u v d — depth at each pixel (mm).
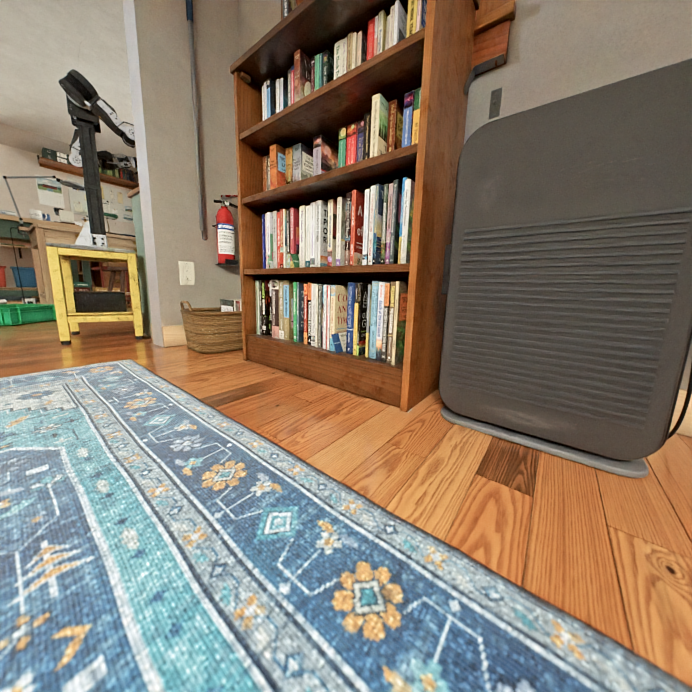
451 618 248
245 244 1048
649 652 235
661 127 392
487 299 556
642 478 463
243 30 1386
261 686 203
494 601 261
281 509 365
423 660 220
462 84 704
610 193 431
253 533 329
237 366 1038
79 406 650
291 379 910
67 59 2650
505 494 416
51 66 2743
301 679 207
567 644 231
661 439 428
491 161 525
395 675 211
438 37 567
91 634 230
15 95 3191
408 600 262
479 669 216
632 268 426
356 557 302
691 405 599
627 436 451
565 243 472
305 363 904
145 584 270
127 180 4851
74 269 3455
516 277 521
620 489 434
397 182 690
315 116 832
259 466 448
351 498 386
